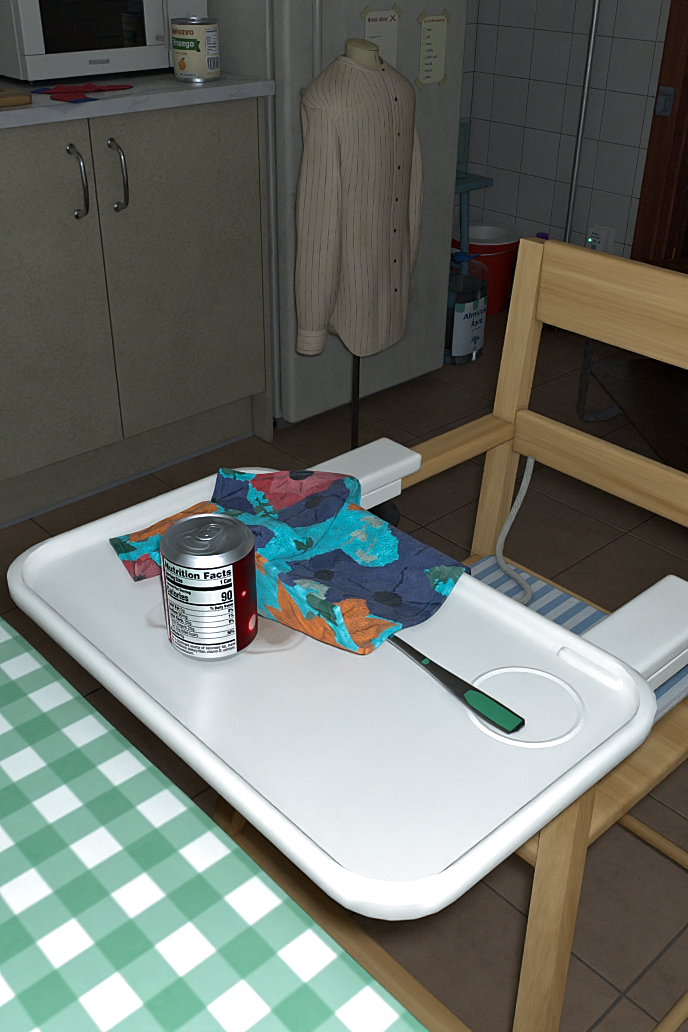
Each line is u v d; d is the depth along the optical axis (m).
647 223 3.193
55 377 2.182
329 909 1.064
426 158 2.618
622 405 2.538
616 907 1.447
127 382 2.314
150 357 2.331
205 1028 0.494
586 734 0.676
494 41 3.389
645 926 1.420
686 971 1.360
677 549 2.265
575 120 3.265
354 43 1.840
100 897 0.559
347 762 0.652
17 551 2.231
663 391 2.615
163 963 0.524
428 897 0.550
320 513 0.880
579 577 2.166
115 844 0.591
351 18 2.285
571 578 2.162
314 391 2.670
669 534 2.320
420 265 2.761
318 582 0.792
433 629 0.774
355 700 0.703
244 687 0.714
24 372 2.127
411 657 0.722
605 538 2.302
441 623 0.780
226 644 0.728
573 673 0.730
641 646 0.749
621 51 3.068
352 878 0.557
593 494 2.476
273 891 0.563
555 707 0.699
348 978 0.518
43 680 0.715
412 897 0.548
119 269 2.186
